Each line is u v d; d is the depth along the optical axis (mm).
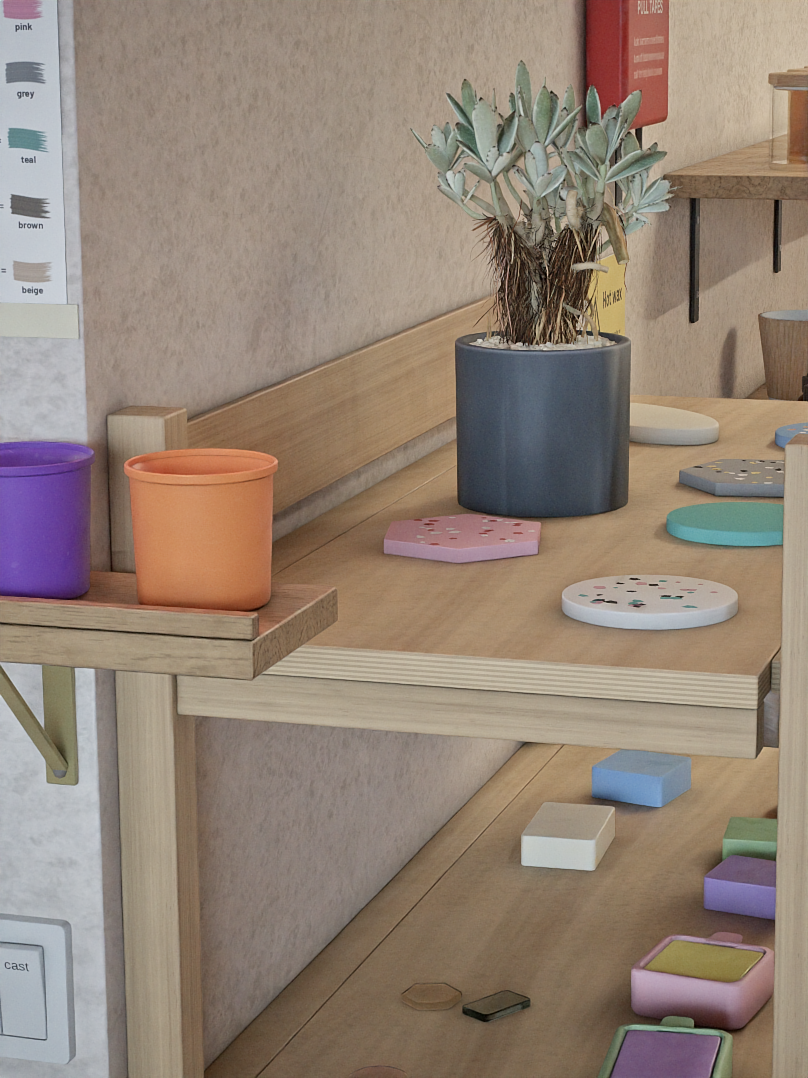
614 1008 1729
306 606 1356
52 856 1482
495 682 1411
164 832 1487
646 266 2693
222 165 1590
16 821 1485
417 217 1960
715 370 3063
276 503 1686
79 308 1413
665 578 1548
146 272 1491
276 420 1678
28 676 1465
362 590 1566
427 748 2056
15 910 1496
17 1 1388
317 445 1754
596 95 1809
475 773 2189
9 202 1411
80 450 1396
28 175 1405
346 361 1800
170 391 1533
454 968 1801
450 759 2117
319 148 1751
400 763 1991
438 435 2039
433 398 1995
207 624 1288
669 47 2742
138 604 1360
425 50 1957
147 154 1483
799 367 3089
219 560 1323
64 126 1395
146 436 1443
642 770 2156
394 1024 1706
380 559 1648
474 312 2086
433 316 2011
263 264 1664
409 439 1943
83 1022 1497
